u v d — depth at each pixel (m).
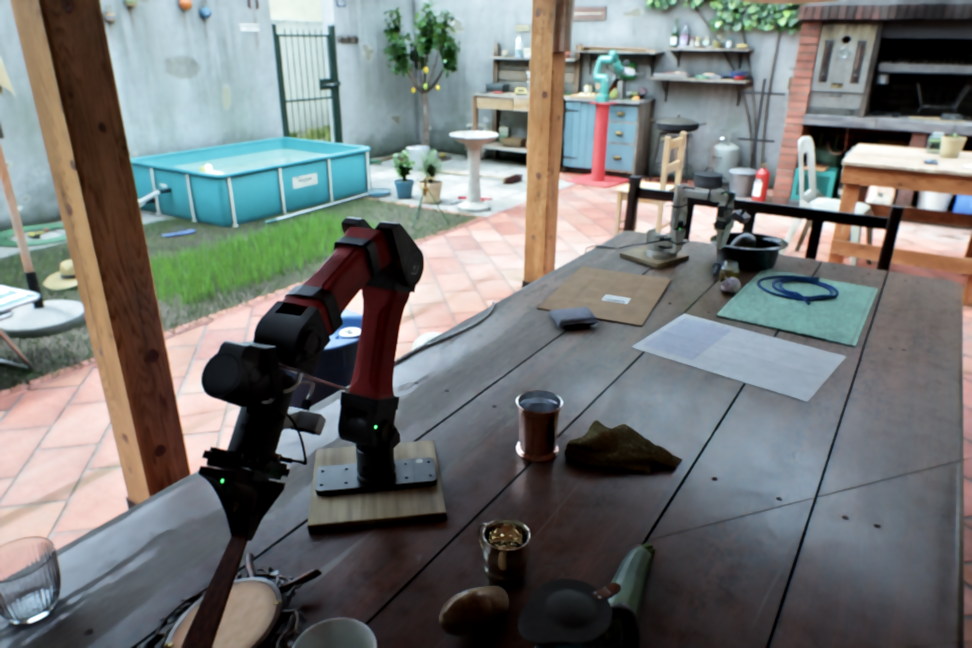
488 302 4.191
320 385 2.014
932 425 1.365
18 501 2.376
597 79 7.342
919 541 1.049
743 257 2.237
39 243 5.226
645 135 7.826
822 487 1.173
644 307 1.939
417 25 8.312
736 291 2.043
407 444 1.264
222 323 3.851
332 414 1.385
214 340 3.638
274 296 4.250
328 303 0.898
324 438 1.302
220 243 5.101
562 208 6.509
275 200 6.113
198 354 3.477
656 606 0.925
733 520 1.091
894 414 1.404
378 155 9.180
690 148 7.789
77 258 1.916
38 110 1.772
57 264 4.765
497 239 5.495
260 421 0.835
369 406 1.065
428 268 4.795
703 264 2.327
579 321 1.801
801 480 1.192
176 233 5.517
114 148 1.829
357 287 0.973
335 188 6.705
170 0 6.341
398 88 9.226
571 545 1.034
